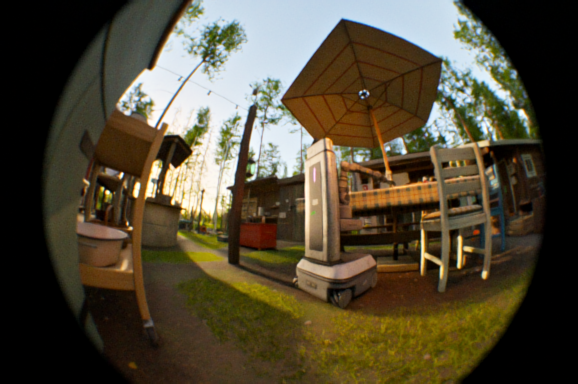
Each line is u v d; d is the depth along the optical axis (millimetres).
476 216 388
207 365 155
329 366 205
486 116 5063
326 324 444
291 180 5034
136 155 365
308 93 1619
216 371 144
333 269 659
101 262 131
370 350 238
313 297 727
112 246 189
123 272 165
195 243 2276
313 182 906
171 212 1681
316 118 2059
